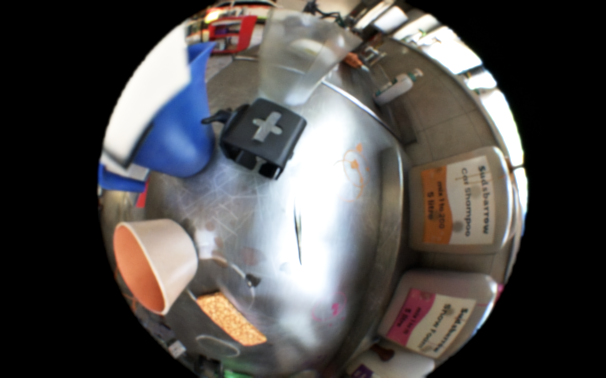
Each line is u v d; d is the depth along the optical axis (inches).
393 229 7.36
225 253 4.20
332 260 6.47
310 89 7.46
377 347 3.84
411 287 5.20
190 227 3.58
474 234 2.29
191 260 2.76
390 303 5.86
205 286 3.29
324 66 9.32
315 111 7.28
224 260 4.10
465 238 2.89
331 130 7.62
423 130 10.93
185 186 3.65
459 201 3.76
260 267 4.80
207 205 4.14
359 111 9.72
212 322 2.63
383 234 8.03
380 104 12.42
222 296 3.36
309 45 6.83
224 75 4.49
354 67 12.62
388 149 9.07
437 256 7.18
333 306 6.06
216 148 4.50
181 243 2.53
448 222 4.36
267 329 4.00
